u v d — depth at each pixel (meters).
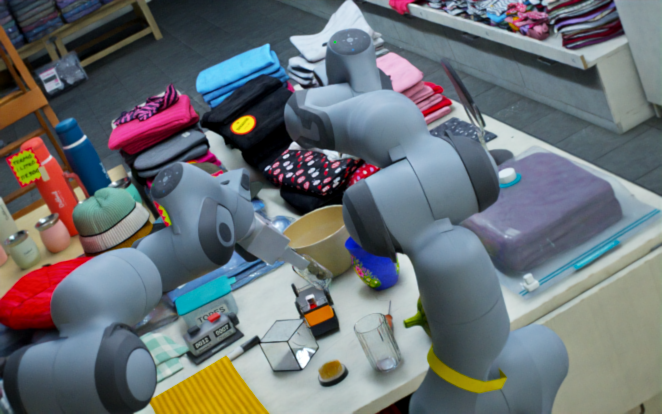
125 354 1.447
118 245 3.169
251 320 2.657
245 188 1.950
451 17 5.444
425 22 6.017
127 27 10.270
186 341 2.584
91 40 10.214
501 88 5.443
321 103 1.888
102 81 9.136
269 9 8.946
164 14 10.577
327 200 2.947
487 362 1.592
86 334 1.490
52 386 1.460
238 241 1.970
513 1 5.048
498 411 1.652
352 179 2.957
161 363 2.615
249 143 3.288
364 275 2.502
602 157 4.370
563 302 2.229
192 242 1.791
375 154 1.589
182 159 3.438
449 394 1.625
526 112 5.063
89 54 10.380
